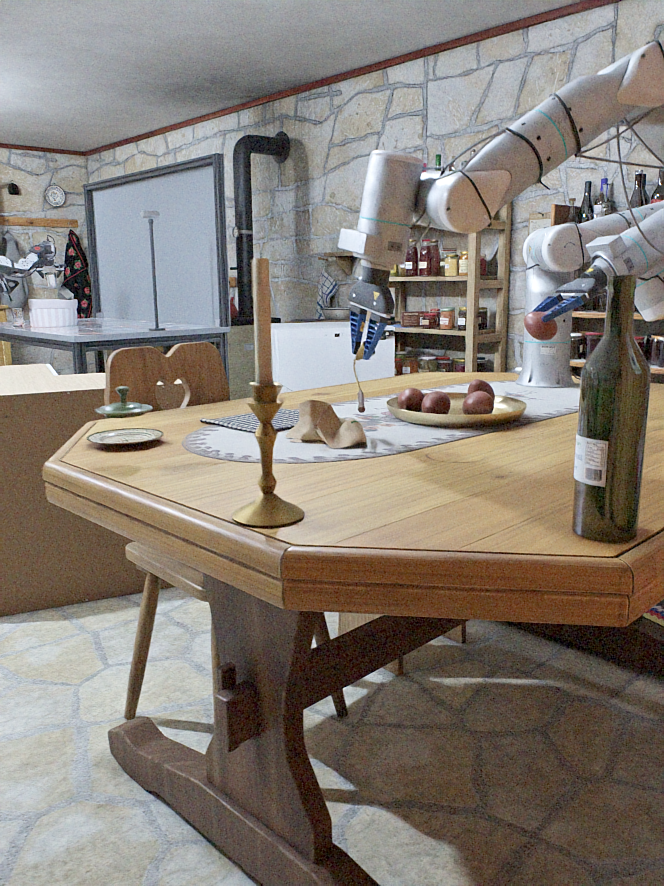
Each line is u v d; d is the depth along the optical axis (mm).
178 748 1568
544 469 1183
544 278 2011
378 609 837
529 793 1569
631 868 1366
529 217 3850
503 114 3879
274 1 3420
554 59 3623
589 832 1456
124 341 3623
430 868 1372
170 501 1043
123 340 3618
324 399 1889
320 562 833
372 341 1426
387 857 1400
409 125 4344
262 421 928
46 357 7437
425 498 1035
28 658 2157
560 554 822
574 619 808
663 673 1980
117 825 1489
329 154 4872
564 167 3672
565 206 3532
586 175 3595
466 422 1481
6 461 2339
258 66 4470
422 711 1872
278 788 1250
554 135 1253
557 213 3497
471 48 3958
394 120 4424
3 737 1783
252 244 5121
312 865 1212
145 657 1807
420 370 4209
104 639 2268
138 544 1770
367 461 1247
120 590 2571
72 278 7362
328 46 4098
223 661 1309
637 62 1238
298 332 3613
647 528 901
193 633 2302
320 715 1862
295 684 1206
